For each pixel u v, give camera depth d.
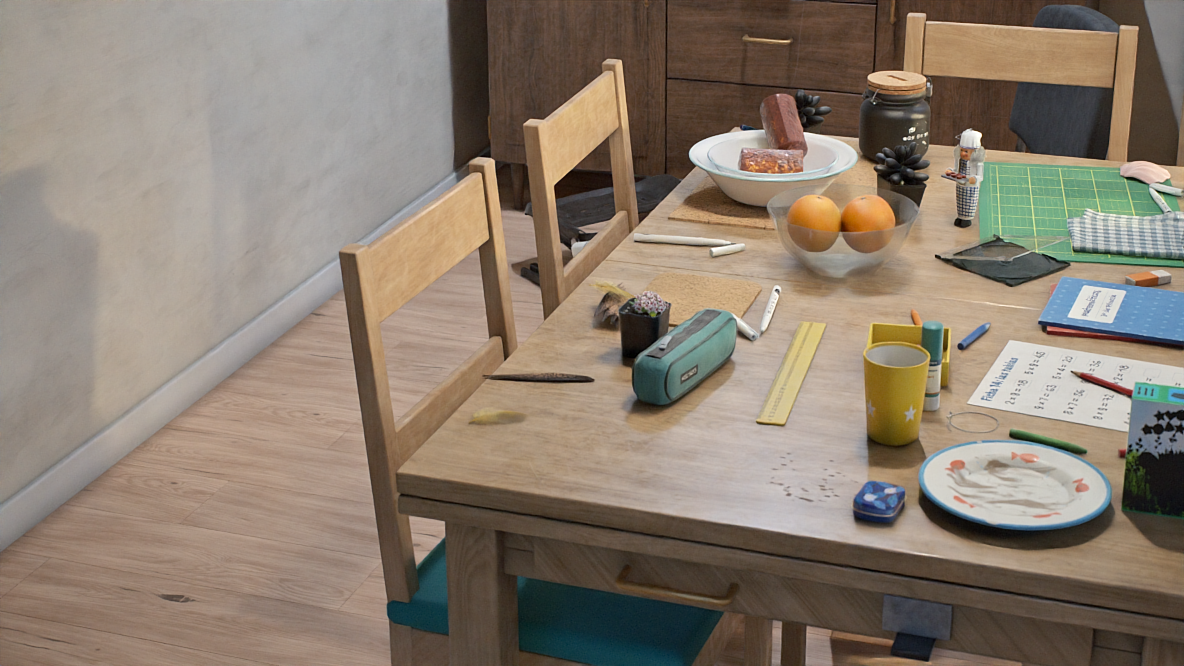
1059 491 1.985
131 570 3.465
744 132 3.004
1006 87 4.739
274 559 3.499
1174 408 1.904
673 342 2.233
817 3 4.832
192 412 4.105
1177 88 5.046
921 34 3.363
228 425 4.042
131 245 3.869
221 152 4.174
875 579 1.902
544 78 5.151
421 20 5.110
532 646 2.320
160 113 3.920
